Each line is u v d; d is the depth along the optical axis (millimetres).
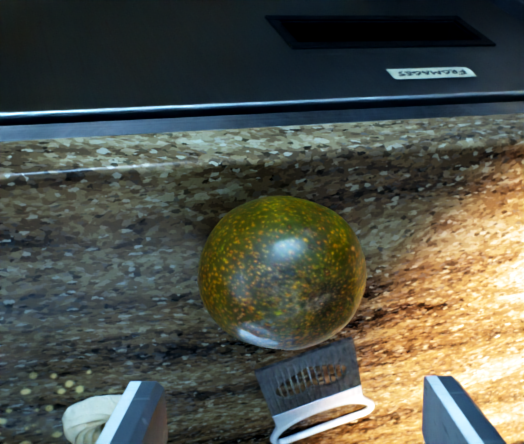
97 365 380
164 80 408
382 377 491
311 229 270
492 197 383
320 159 322
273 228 269
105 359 378
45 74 395
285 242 265
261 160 312
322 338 285
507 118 374
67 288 330
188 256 341
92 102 377
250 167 312
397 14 548
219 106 395
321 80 436
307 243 266
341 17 522
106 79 400
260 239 268
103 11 477
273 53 458
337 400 485
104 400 398
